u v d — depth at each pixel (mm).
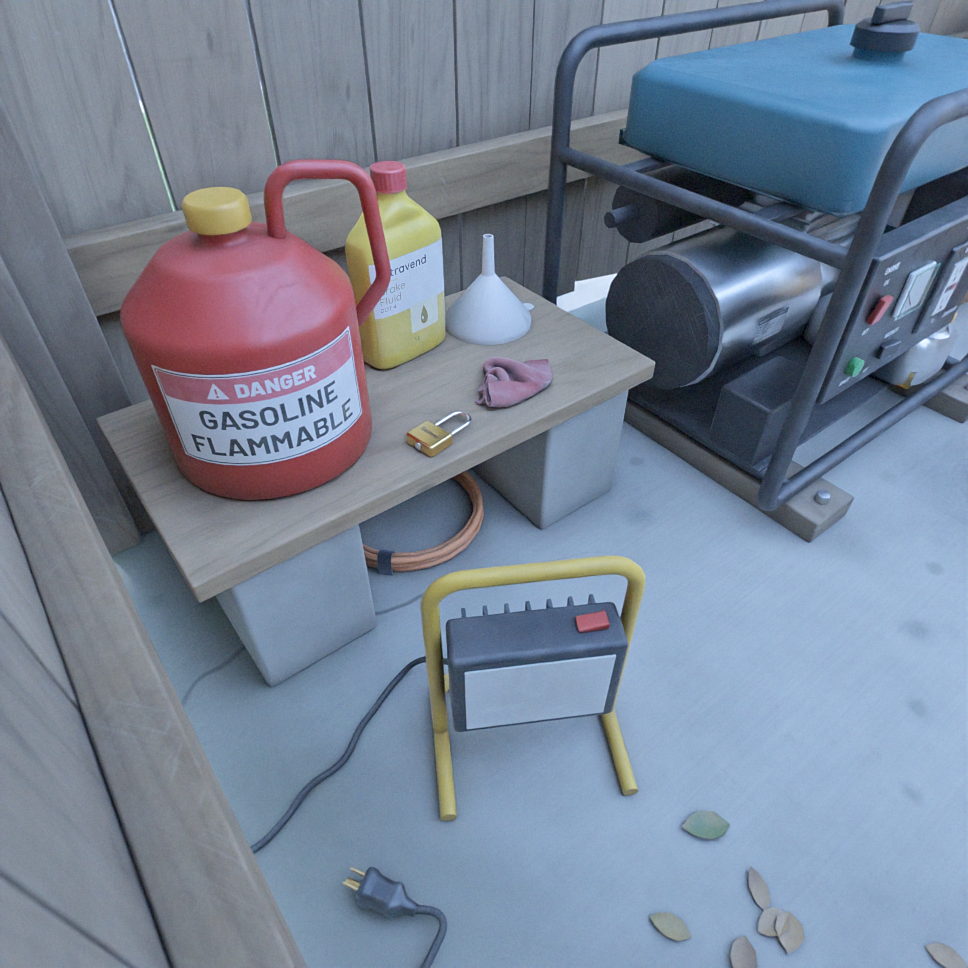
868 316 755
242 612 662
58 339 730
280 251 589
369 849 634
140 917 261
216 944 268
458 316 899
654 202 945
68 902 194
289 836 642
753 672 774
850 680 767
